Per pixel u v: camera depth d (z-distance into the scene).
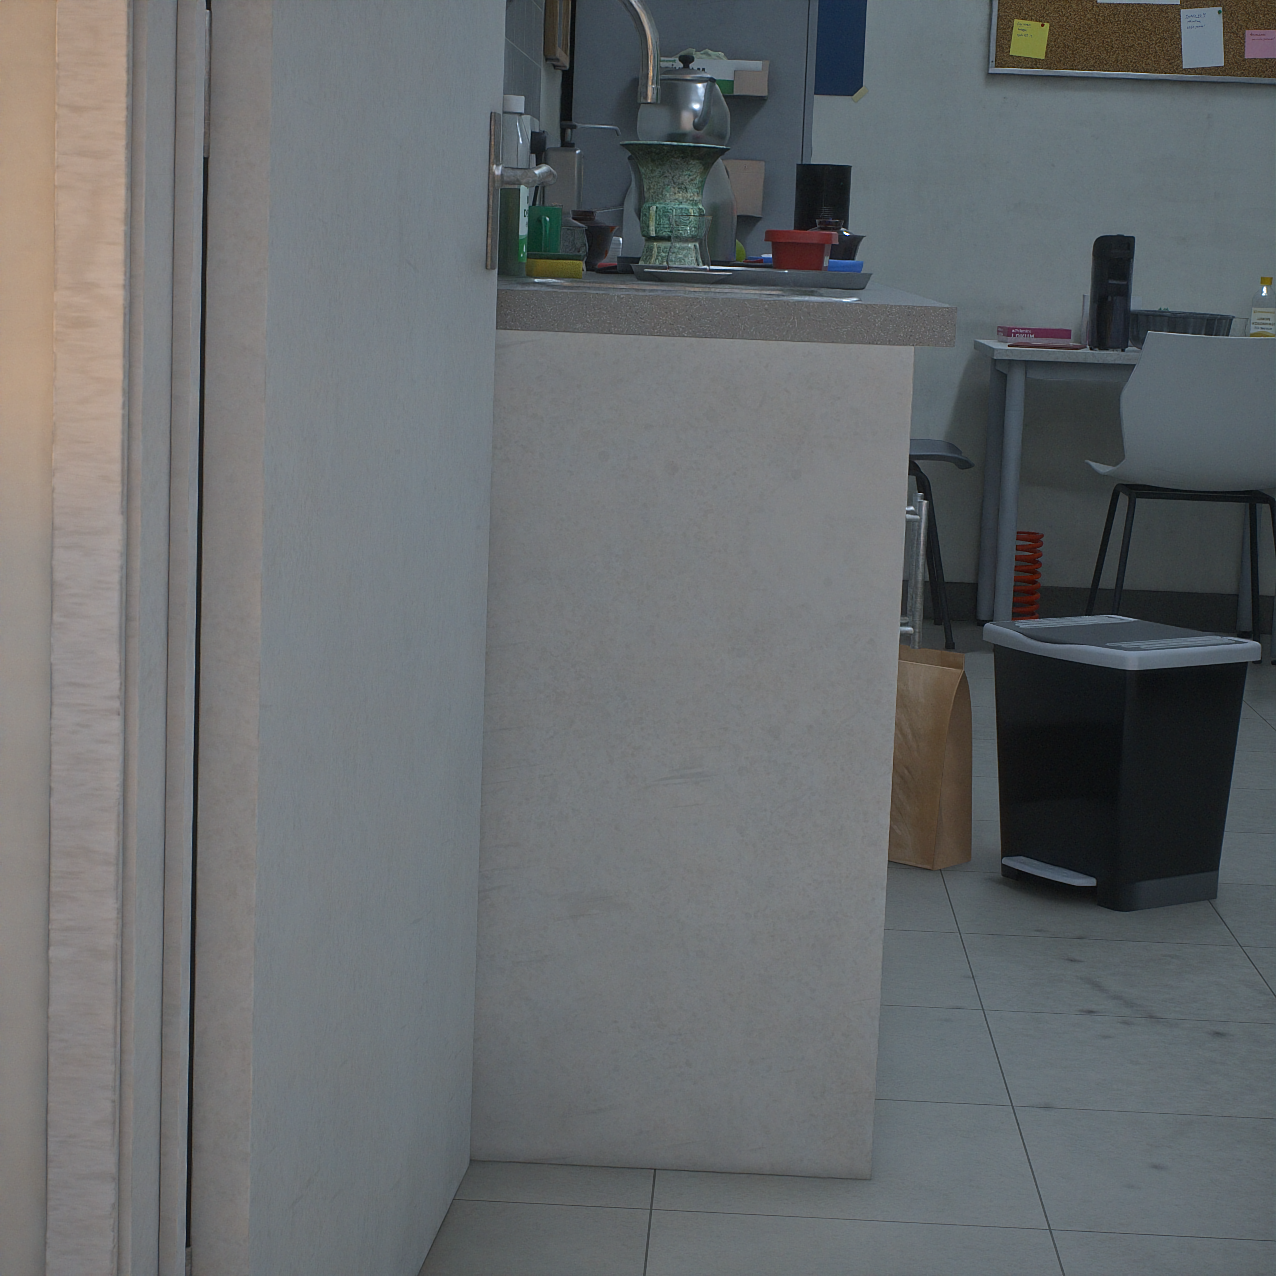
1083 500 7.249
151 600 1.642
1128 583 7.276
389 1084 2.343
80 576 1.598
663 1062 2.878
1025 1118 3.115
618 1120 2.888
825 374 2.771
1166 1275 2.651
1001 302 7.185
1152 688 4.061
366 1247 2.271
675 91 4.070
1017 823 4.269
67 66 1.557
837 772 2.828
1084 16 7.065
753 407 2.778
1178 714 4.102
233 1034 1.803
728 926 2.855
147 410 1.608
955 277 7.181
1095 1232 2.760
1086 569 7.275
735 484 2.790
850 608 2.803
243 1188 1.817
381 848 2.245
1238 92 7.088
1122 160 7.123
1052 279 7.172
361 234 2.028
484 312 2.659
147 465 1.614
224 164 1.725
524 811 2.846
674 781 2.835
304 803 1.928
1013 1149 3.006
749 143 5.734
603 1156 2.894
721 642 2.813
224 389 1.745
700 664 2.817
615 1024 2.874
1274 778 5.231
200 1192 1.820
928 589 7.286
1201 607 7.265
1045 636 4.144
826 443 2.781
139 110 1.571
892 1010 3.535
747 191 5.615
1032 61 7.085
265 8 1.709
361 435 2.068
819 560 2.798
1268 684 6.395
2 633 1.616
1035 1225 2.773
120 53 1.555
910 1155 2.972
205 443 1.751
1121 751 4.064
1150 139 7.112
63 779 1.615
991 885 4.254
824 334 2.766
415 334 2.280
